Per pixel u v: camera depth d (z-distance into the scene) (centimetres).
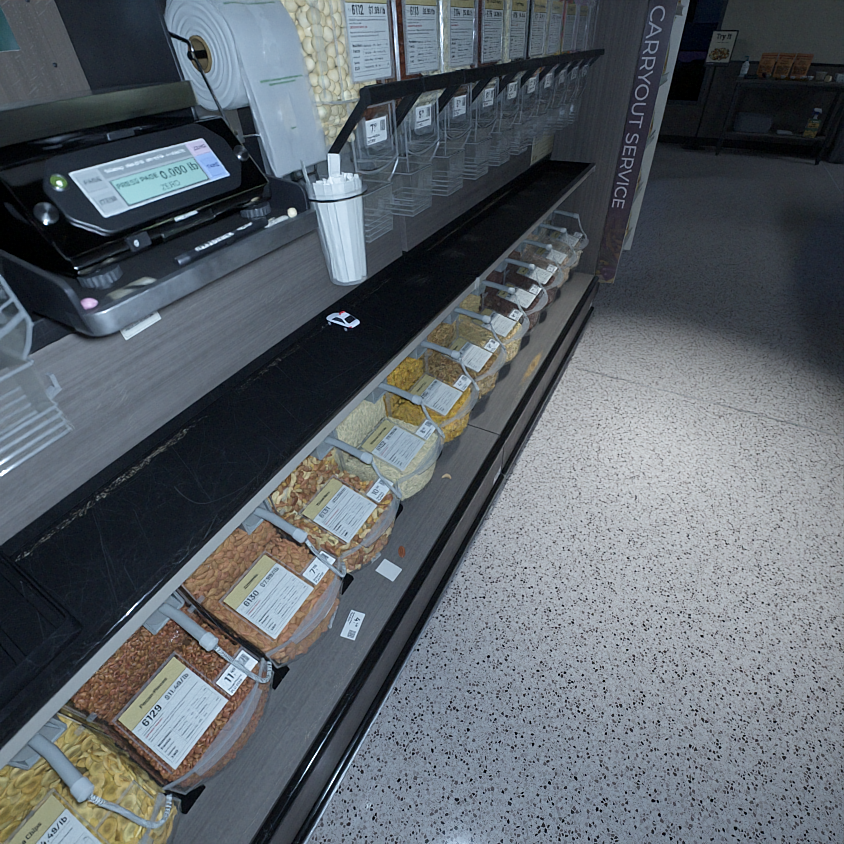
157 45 48.2
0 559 47.3
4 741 35.6
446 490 114.1
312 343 81.4
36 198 34.3
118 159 39.0
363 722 89.0
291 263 75.0
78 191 36.2
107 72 54.3
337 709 77.6
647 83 158.6
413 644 101.1
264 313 73.1
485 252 110.0
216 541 52.4
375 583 95.7
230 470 58.4
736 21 481.3
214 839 64.5
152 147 41.4
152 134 41.6
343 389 70.4
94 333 35.7
